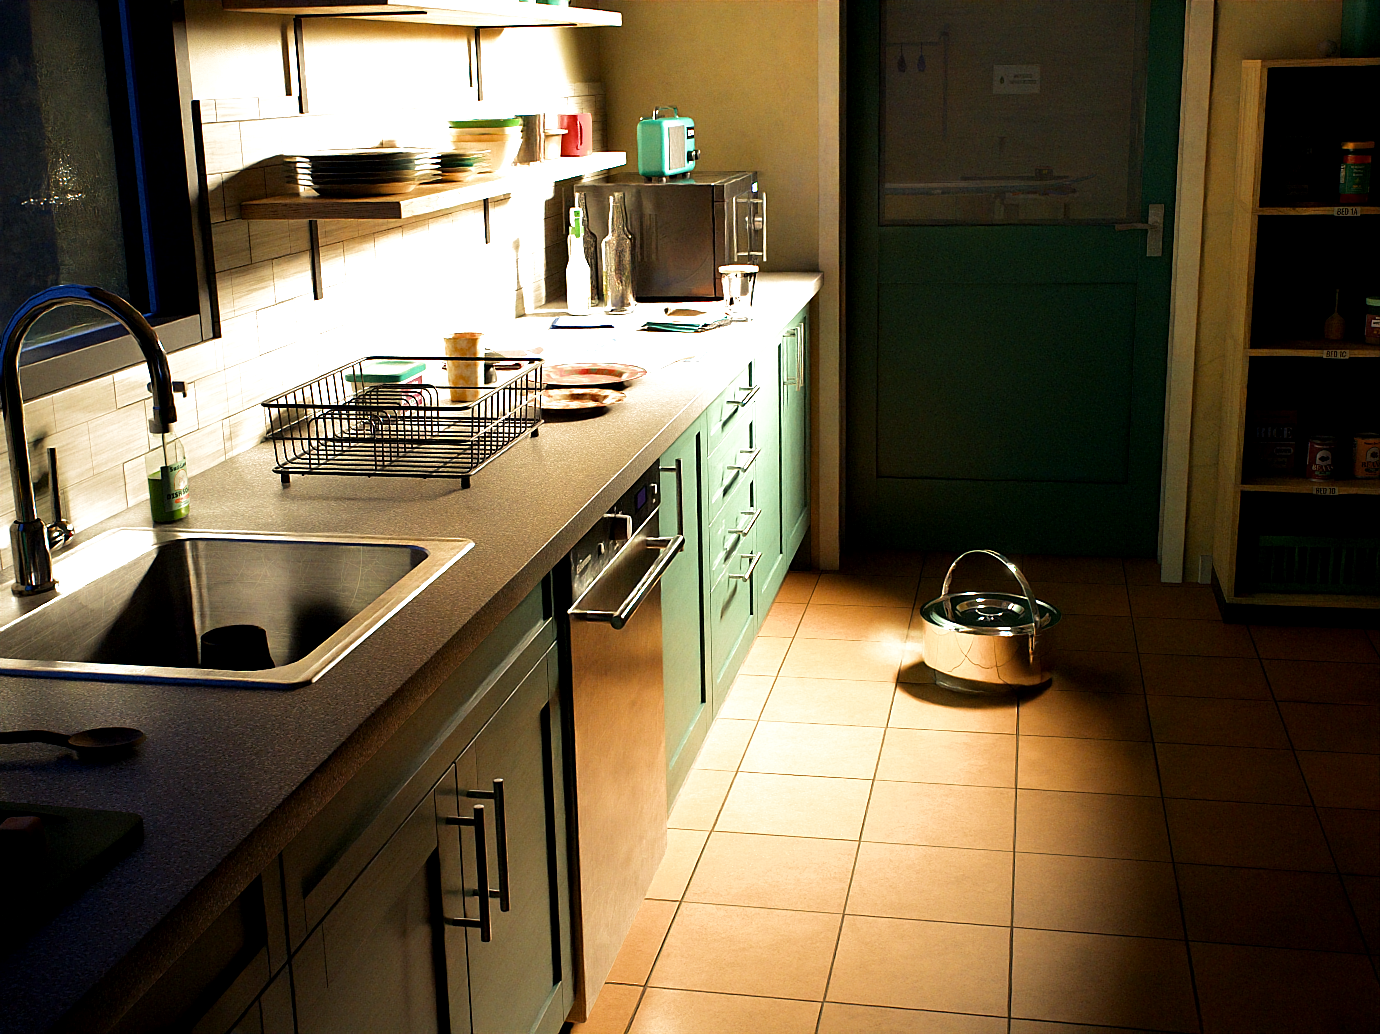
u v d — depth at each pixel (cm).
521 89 409.0
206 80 256.9
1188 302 470.6
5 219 543.2
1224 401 468.4
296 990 151.8
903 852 327.2
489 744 205.2
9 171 538.6
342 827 163.1
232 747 149.9
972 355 509.8
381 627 181.7
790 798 352.5
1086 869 318.6
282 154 280.2
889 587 493.4
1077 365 504.4
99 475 227.8
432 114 349.2
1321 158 453.2
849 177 502.1
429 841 185.2
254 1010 143.5
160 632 215.7
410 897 182.1
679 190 424.0
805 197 485.6
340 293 305.4
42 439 214.3
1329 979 278.8
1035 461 514.3
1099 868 318.9
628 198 427.1
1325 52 437.7
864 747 378.0
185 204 251.8
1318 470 441.5
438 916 190.3
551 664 231.3
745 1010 273.5
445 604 189.1
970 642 401.9
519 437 263.4
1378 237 455.4
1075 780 358.2
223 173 260.0
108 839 129.7
